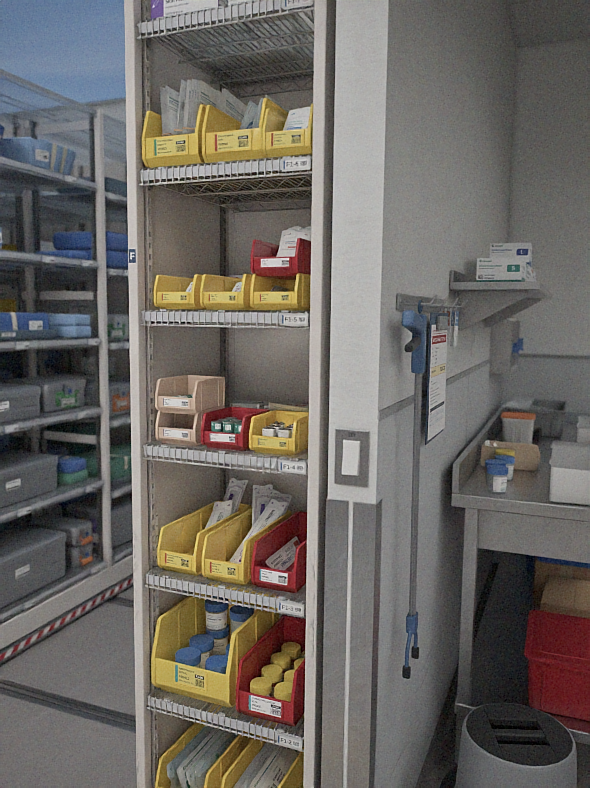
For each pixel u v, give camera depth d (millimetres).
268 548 1552
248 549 1513
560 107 3298
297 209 1804
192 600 1752
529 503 1918
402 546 1577
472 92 2165
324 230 1328
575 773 1607
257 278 1428
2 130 2643
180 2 1422
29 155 2848
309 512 1391
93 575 3241
